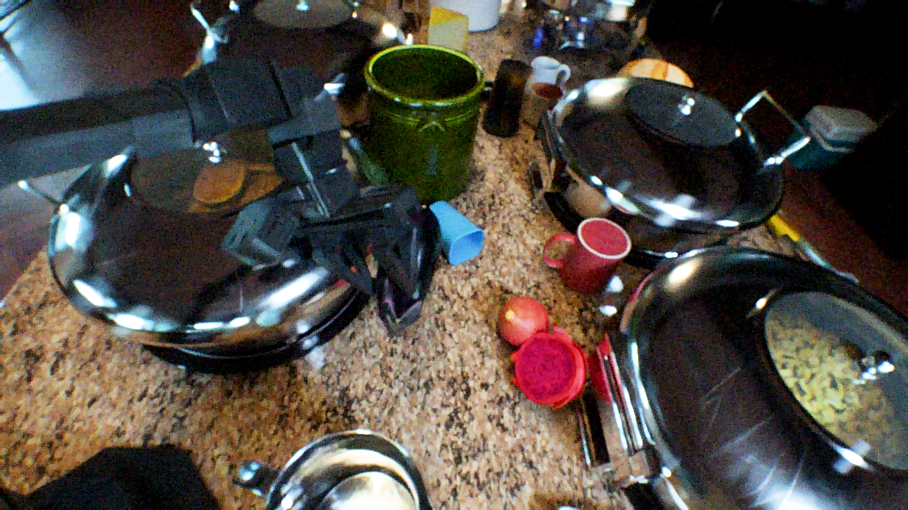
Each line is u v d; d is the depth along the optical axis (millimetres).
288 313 431
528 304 539
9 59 2571
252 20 747
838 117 2424
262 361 523
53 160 193
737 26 3968
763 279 453
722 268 474
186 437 459
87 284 400
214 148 463
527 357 519
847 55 3908
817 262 727
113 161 478
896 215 2104
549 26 1363
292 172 336
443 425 498
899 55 3915
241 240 290
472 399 522
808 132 633
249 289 411
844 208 2382
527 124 953
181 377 502
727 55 3753
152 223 418
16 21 2921
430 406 511
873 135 2249
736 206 585
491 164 841
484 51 1186
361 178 526
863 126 2385
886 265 2099
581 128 663
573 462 484
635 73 1027
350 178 369
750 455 338
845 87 3579
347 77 730
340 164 358
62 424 453
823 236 2200
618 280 674
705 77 3381
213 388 498
